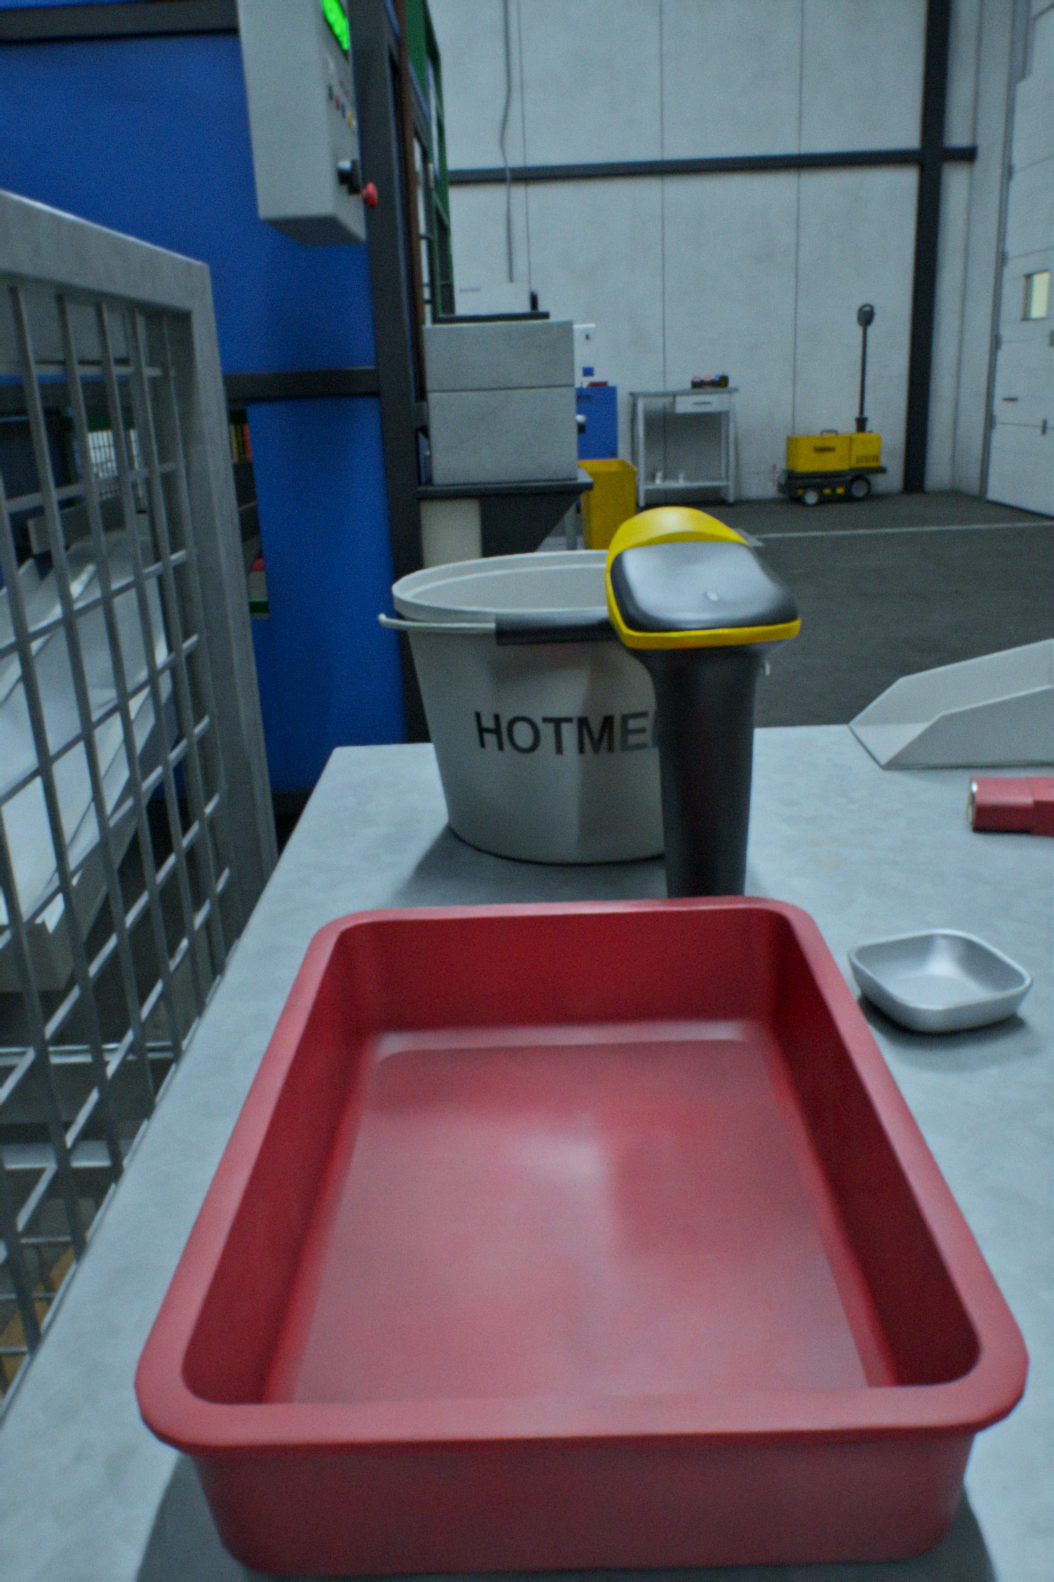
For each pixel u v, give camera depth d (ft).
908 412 32.569
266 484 8.369
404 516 8.370
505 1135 1.253
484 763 1.926
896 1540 0.773
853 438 30.621
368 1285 1.052
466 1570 0.790
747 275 31.480
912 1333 0.889
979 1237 1.090
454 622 1.821
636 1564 0.784
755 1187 1.156
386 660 8.772
